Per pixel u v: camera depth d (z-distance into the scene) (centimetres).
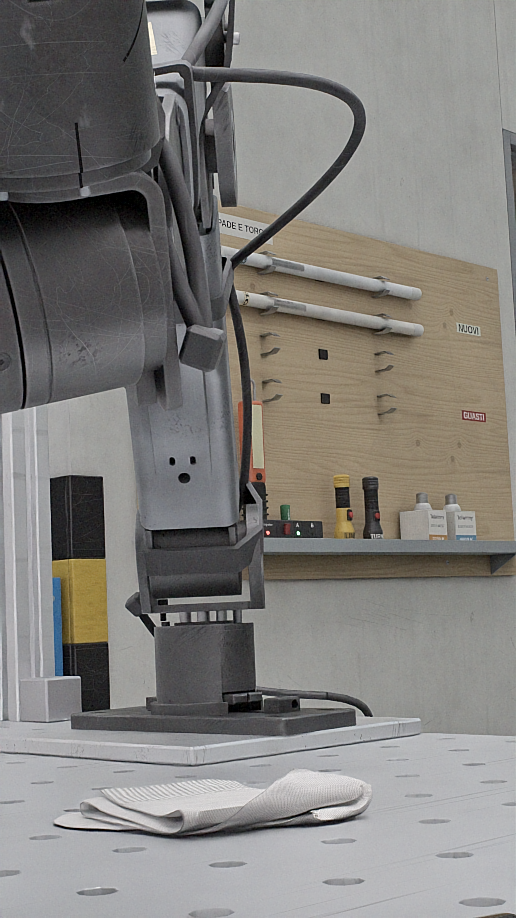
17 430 118.9
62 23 34.6
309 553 261.3
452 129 320.3
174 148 48.3
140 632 238.0
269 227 75.9
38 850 49.0
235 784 58.1
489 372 318.1
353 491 279.8
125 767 75.7
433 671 293.5
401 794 59.6
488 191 328.0
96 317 38.5
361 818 53.2
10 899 40.4
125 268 38.5
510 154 336.5
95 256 38.3
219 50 66.1
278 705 83.0
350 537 268.1
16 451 118.6
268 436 264.1
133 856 46.9
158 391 42.5
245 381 84.4
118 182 38.2
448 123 319.5
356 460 281.5
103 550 232.8
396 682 284.6
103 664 230.1
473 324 315.7
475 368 314.3
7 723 114.7
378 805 56.6
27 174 36.2
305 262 277.1
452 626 299.9
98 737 83.6
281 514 258.1
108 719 88.8
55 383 39.3
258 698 86.4
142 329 39.2
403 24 311.3
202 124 69.6
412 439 295.2
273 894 39.4
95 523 232.2
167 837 50.6
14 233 38.1
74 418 233.0
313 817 51.4
